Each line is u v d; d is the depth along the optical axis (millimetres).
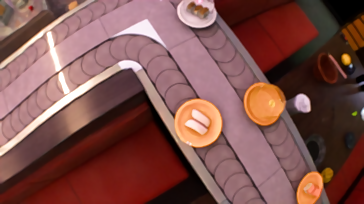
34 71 620
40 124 585
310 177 638
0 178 493
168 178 1161
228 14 1125
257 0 1137
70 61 648
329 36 2204
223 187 619
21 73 613
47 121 576
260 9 1326
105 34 686
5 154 545
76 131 587
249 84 709
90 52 668
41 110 598
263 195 622
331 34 2225
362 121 1119
